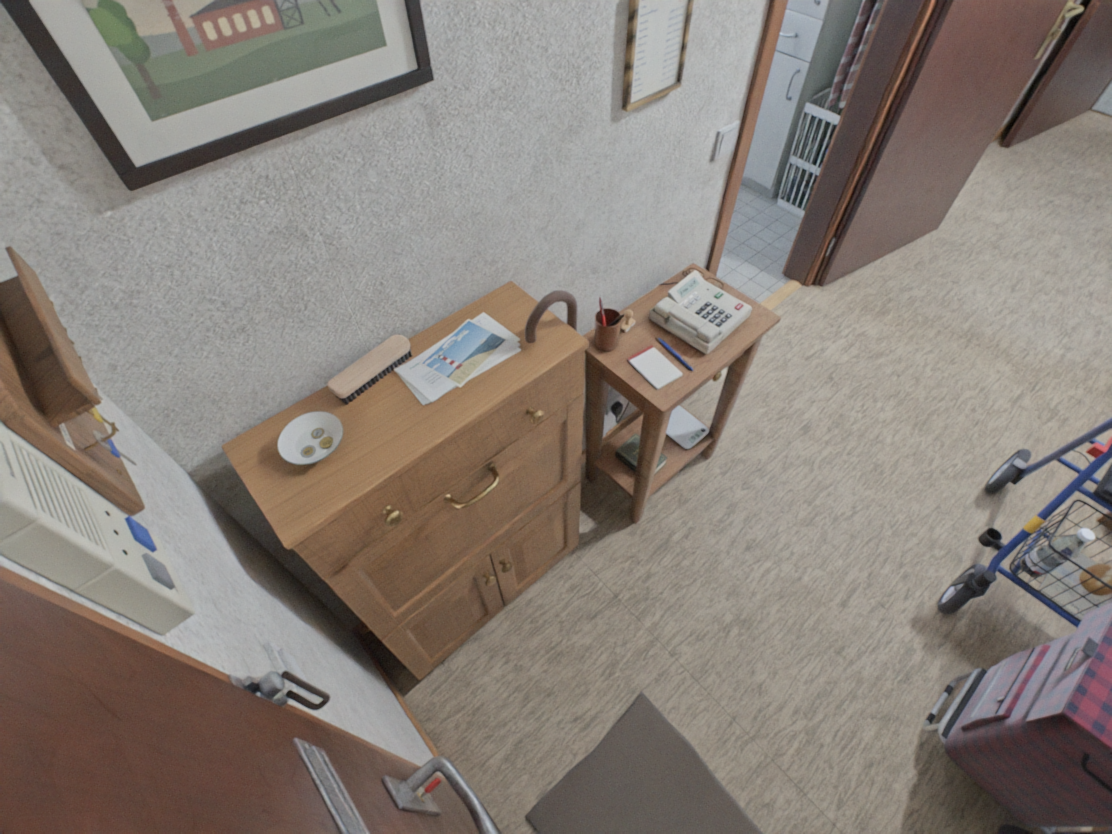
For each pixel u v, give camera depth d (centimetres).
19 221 64.6
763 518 204.7
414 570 123.3
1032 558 158.7
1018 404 235.0
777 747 161.8
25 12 54.3
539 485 141.1
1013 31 212.8
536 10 92.4
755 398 237.7
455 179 101.5
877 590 188.8
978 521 203.5
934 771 158.1
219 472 105.1
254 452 98.3
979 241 300.1
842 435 226.2
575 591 189.1
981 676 162.1
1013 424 228.9
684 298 160.6
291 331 97.4
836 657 176.2
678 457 202.8
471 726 165.4
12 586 25.4
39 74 58.7
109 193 68.6
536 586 190.2
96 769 22.6
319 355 104.5
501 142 103.4
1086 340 256.6
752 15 129.7
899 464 218.0
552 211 123.7
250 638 68.8
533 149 109.6
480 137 99.7
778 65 276.2
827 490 211.4
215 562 77.4
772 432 227.3
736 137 156.0
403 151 91.4
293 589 123.8
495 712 167.6
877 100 209.9
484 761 160.2
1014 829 140.8
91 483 52.2
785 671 173.9
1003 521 203.5
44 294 58.0
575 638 180.1
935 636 179.8
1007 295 274.8
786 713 167.0
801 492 210.9
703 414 232.8
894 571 192.6
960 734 147.0
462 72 90.1
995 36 208.7
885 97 208.6
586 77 107.8
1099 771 113.1
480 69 91.9
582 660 176.1
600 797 154.4
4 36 55.5
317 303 97.6
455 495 115.5
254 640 69.8
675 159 142.9
